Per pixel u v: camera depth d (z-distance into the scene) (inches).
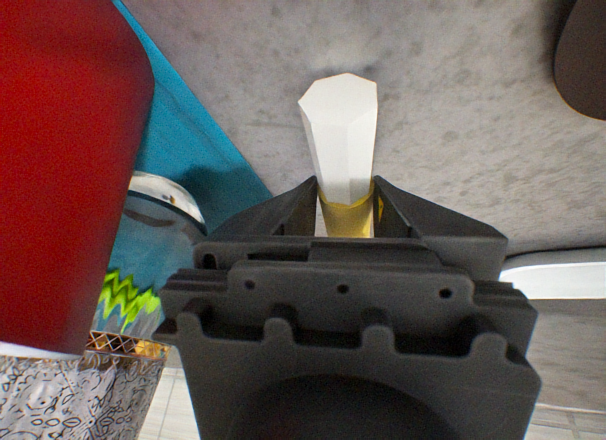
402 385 2.35
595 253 7.47
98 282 3.05
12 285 2.07
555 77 3.63
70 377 4.31
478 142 5.02
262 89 4.51
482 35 3.58
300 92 4.49
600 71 3.47
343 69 4.11
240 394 2.68
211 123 5.17
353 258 2.58
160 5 3.63
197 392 2.76
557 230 7.20
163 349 5.52
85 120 2.86
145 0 3.60
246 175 6.39
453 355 2.21
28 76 2.49
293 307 2.49
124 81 3.51
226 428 2.89
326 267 2.36
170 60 4.24
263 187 6.72
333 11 3.49
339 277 2.32
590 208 6.33
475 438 2.44
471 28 3.52
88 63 3.04
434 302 2.27
